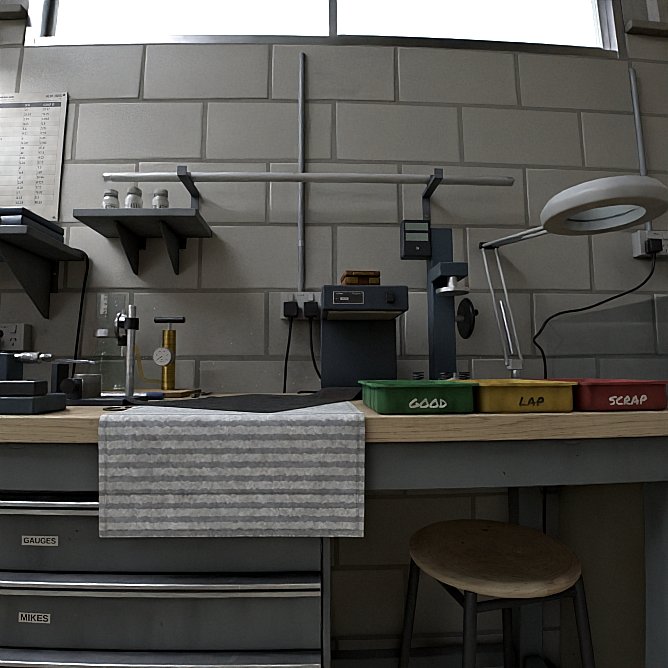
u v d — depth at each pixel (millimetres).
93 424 569
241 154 1254
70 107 1249
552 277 1254
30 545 592
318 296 1191
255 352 1207
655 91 1321
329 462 568
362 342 1093
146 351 1196
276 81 1276
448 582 690
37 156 1226
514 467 595
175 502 557
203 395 1051
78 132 1242
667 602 608
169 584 571
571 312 1247
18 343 1151
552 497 1200
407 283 1237
